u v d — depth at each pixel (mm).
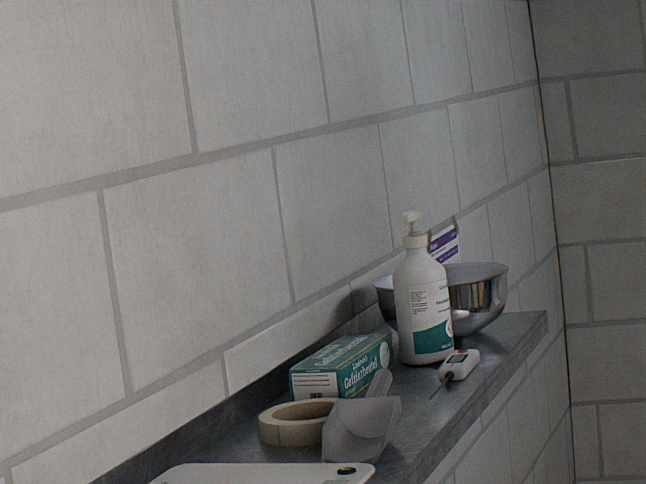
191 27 1511
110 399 1277
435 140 2394
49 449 1174
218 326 1506
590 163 3327
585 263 3368
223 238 1538
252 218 1617
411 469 1272
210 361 1484
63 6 1264
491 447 2605
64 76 1255
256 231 1625
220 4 1589
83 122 1280
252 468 1275
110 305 1294
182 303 1431
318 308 1788
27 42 1202
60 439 1193
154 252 1384
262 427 1431
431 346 1684
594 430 3407
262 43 1696
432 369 1664
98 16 1323
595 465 3416
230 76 1596
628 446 3367
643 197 3273
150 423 1344
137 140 1374
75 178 1258
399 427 1411
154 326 1369
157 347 1371
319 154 1842
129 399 1313
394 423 1322
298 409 1484
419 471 1295
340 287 1879
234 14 1624
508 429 2757
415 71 2315
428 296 1679
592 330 3379
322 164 1849
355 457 1316
